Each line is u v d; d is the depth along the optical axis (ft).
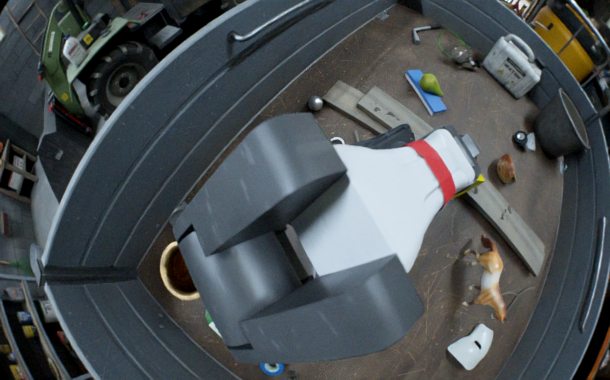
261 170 0.240
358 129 1.907
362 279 0.207
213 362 1.332
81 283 0.845
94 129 4.144
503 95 2.123
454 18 2.208
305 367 1.373
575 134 1.182
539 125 1.833
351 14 1.976
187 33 4.988
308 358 0.221
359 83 2.056
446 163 0.464
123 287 1.263
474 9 1.814
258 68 1.529
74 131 3.064
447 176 0.407
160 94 0.954
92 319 0.719
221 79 1.294
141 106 0.887
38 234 3.223
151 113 0.978
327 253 0.342
